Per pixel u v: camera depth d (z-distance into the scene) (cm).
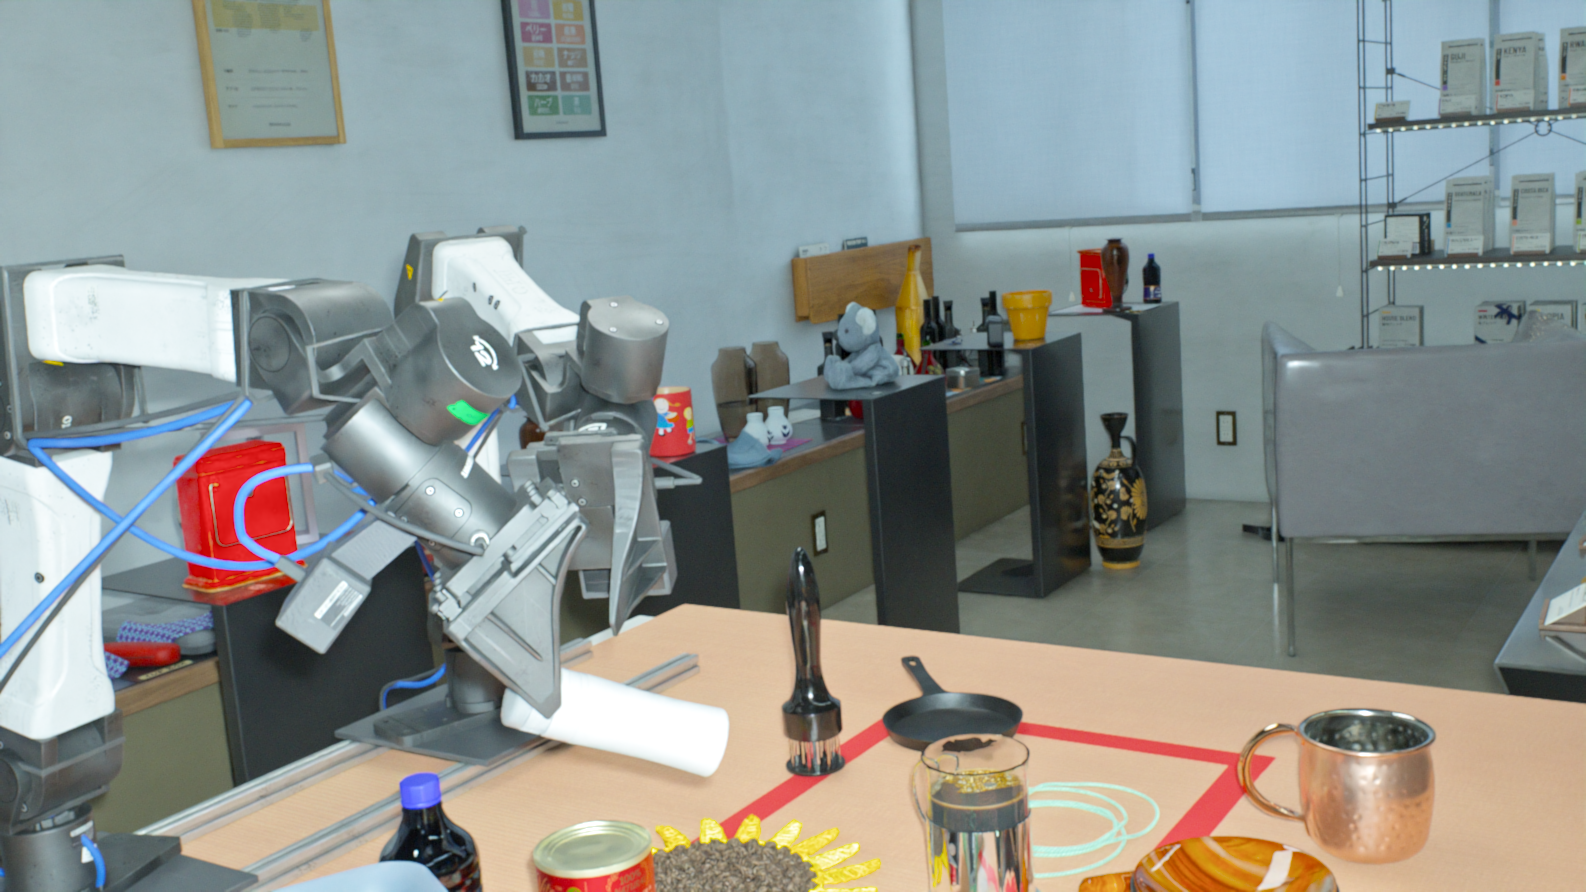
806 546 433.8
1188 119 515.1
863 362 374.9
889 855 118.3
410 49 370.5
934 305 539.4
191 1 320.9
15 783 107.3
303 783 140.2
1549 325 379.0
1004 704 145.6
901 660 159.8
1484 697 141.2
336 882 88.7
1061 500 445.1
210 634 277.2
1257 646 382.7
